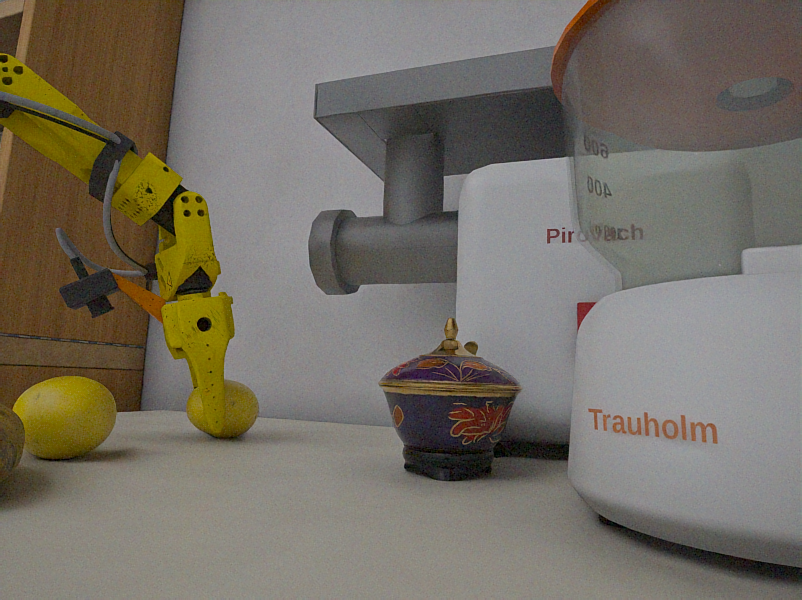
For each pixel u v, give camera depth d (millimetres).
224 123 764
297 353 672
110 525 179
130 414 607
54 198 624
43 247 611
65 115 326
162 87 783
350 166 686
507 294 382
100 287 397
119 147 363
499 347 378
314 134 711
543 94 406
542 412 364
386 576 144
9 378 573
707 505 150
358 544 171
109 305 411
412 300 632
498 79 407
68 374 638
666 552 173
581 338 211
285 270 695
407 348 626
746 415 148
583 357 207
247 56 769
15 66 334
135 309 734
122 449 347
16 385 580
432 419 285
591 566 158
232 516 198
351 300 658
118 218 709
